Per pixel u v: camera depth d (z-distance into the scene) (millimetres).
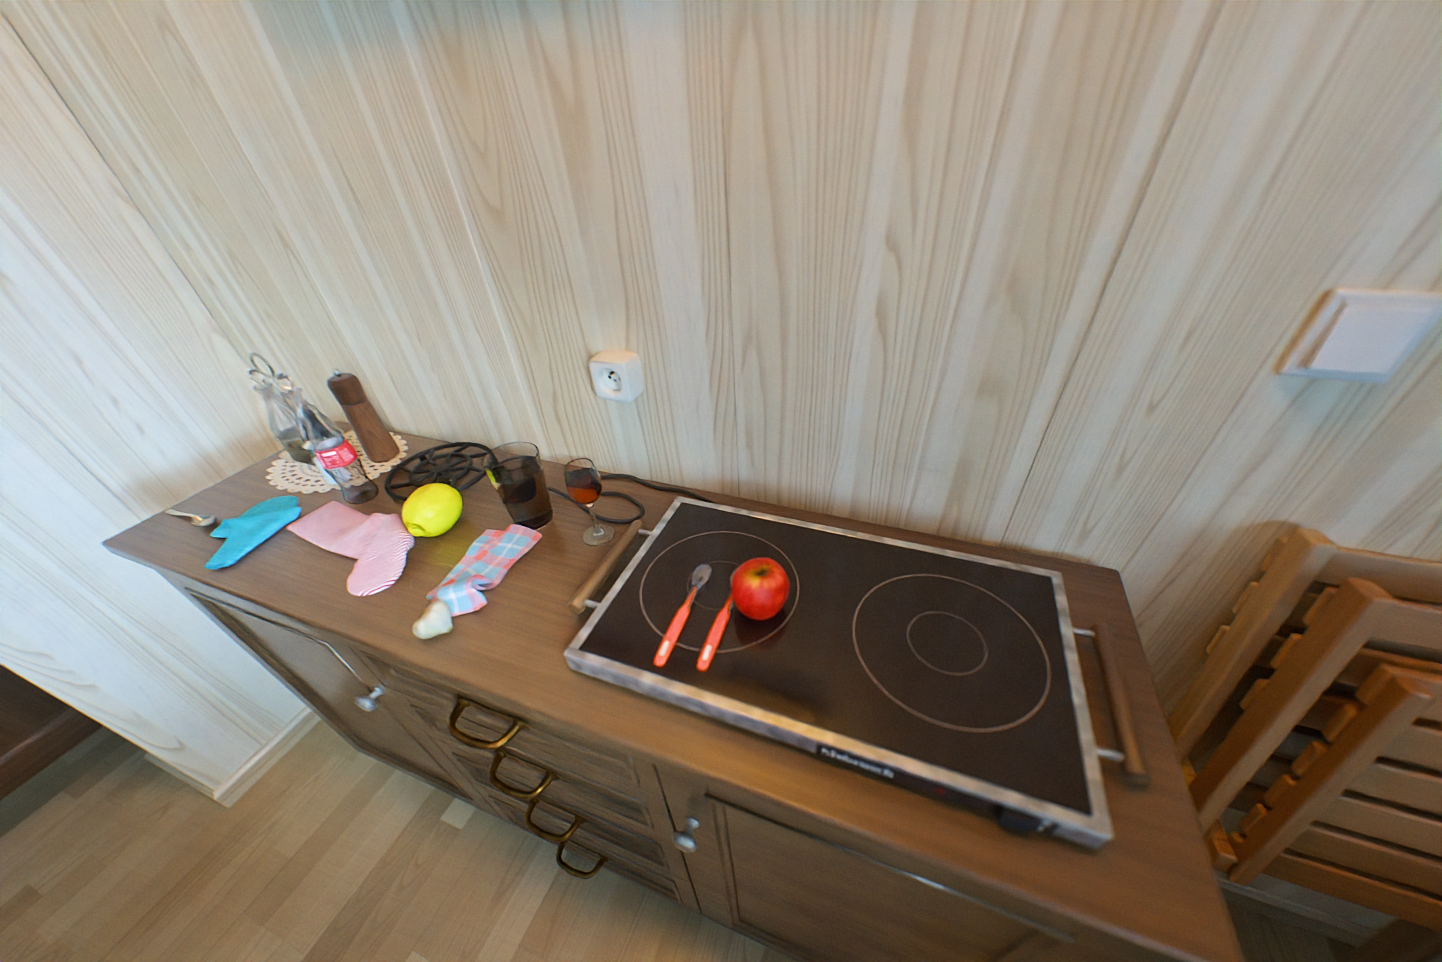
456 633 622
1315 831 587
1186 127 412
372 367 985
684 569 634
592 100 557
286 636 847
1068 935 449
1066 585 634
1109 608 602
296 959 1025
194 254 970
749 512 719
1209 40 381
